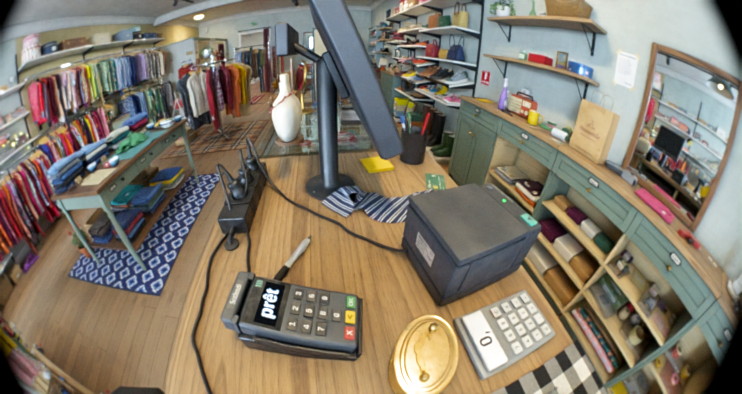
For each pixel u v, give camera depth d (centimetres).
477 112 184.5
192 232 164.3
